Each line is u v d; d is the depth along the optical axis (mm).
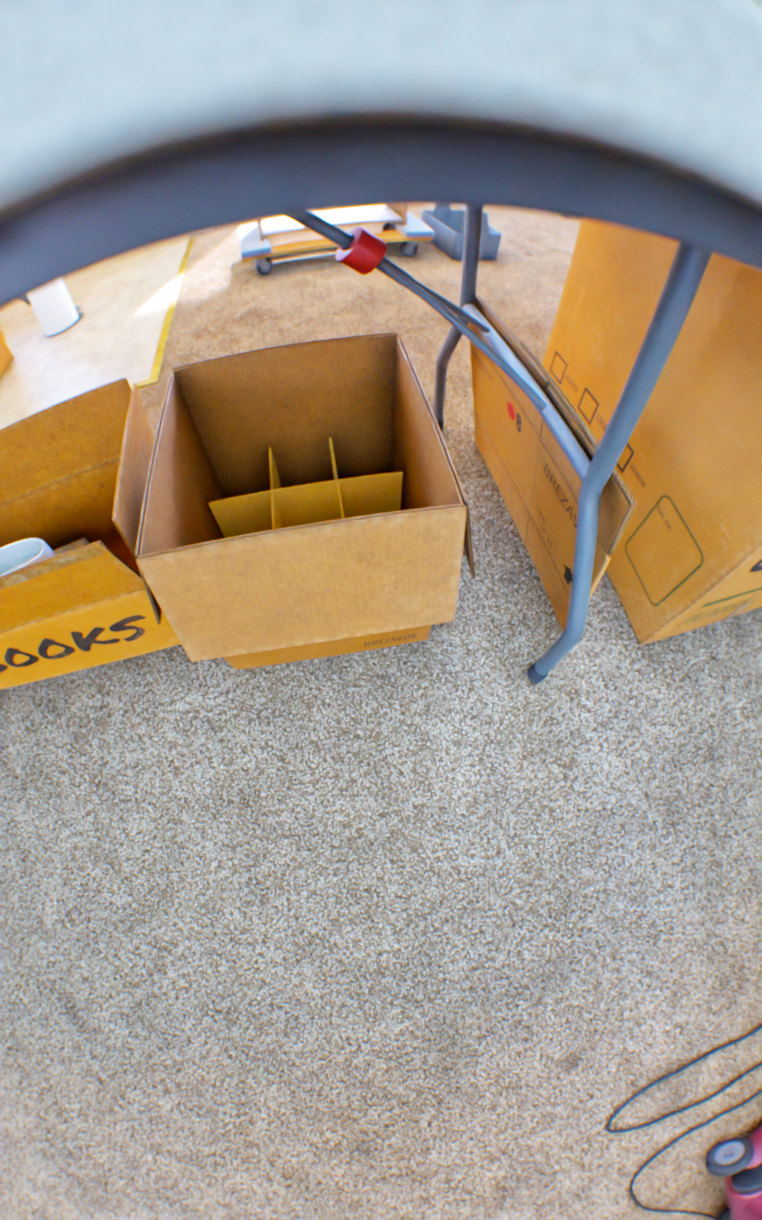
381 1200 321
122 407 614
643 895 552
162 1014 487
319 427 709
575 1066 432
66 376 1189
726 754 640
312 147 71
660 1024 442
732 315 346
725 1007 431
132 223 77
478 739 686
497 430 754
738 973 457
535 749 673
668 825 598
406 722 695
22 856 587
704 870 556
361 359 598
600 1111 379
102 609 589
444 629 761
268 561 436
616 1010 469
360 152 74
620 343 571
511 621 765
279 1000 509
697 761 645
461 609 784
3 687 715
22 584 453
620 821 611
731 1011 425
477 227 459
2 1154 259
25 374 1244
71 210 67
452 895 579
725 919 510
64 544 827
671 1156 290
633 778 638
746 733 650
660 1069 402
